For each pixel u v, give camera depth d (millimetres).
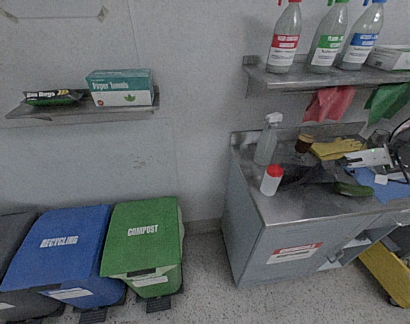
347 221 722
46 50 611
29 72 644
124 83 603
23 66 630
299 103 888
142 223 905
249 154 912
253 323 1090
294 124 967
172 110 815
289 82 557
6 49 594
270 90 822
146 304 1106
